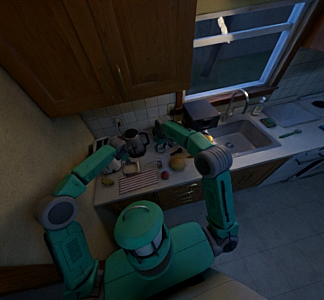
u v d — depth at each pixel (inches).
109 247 39.38
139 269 12.70
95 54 20.89
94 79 23.71
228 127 53.48
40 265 17.91
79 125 38.81
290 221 58.70
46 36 18.28
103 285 18.27
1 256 14.56
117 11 18.15
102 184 39.69
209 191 18.79
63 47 19.50
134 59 22.61
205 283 16.69
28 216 18.41
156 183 38.00
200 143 18.10
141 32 20.18
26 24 17.09
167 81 26.63
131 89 26.22
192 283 17.74
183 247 18.75
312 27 36.21
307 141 42.36
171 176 39.12
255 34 36.75
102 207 40.98
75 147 34.02
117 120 43.30
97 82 24.21
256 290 46.64
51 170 24.41
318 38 35.57
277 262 50.69
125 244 11.28
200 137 18.93
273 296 45.38
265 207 63.28
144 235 11.27
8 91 19.81
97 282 19.23
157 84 26.64
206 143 18.20
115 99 27.01
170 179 38.52
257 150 41.86
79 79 23.00
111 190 38.13
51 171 24.35
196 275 17.98
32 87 22.31
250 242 55.37
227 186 17.73
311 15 33.98
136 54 22.13
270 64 45.11
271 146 42.39
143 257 15.96
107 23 18.62
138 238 11.15
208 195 19.37
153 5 18.34
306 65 45.02
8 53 18.67
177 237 19.58
